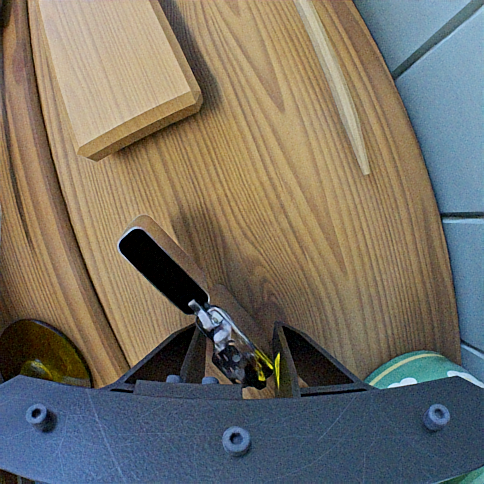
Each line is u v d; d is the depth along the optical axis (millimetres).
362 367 146
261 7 126
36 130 129
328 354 95
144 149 132
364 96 132
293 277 140
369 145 135
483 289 132
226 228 137
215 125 132
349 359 145
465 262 143
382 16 125
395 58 135
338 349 144
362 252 140
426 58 113
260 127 133
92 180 133
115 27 97
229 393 53
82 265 140
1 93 125
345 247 139
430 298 143
